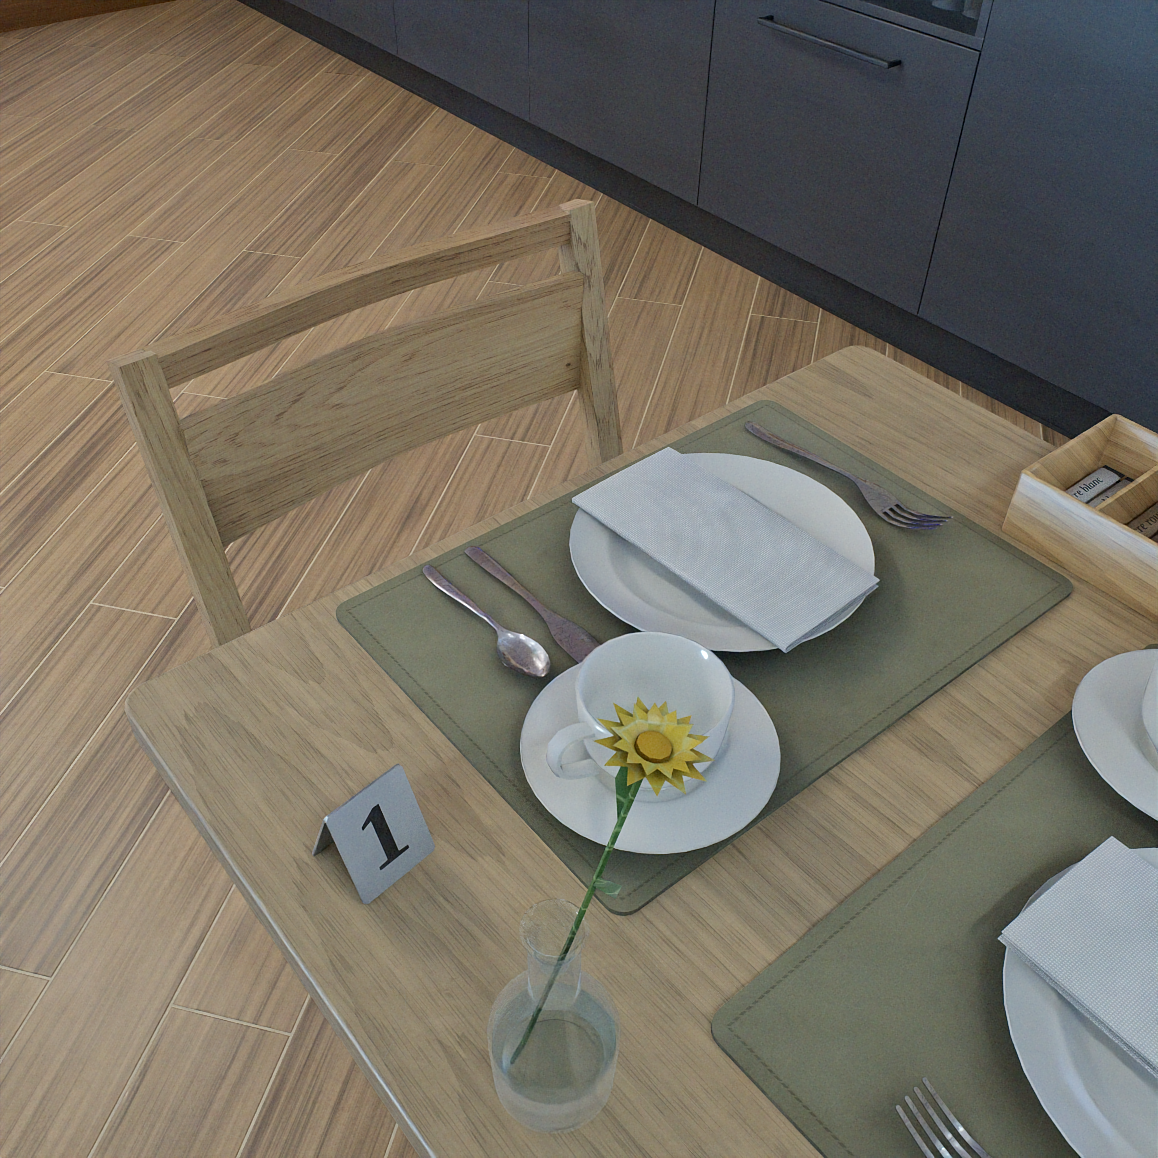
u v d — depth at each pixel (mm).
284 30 3992
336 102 3502
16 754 1631
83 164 3133
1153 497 853
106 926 1433
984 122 2054
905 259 2313
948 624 769
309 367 950
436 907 609
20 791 1583
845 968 583
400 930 599
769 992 573
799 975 580
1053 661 750
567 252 1077
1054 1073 527
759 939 598
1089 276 2020
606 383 1152
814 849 640
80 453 2160
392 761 681
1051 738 697
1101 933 569
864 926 601
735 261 2762
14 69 3664
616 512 809
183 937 1423
